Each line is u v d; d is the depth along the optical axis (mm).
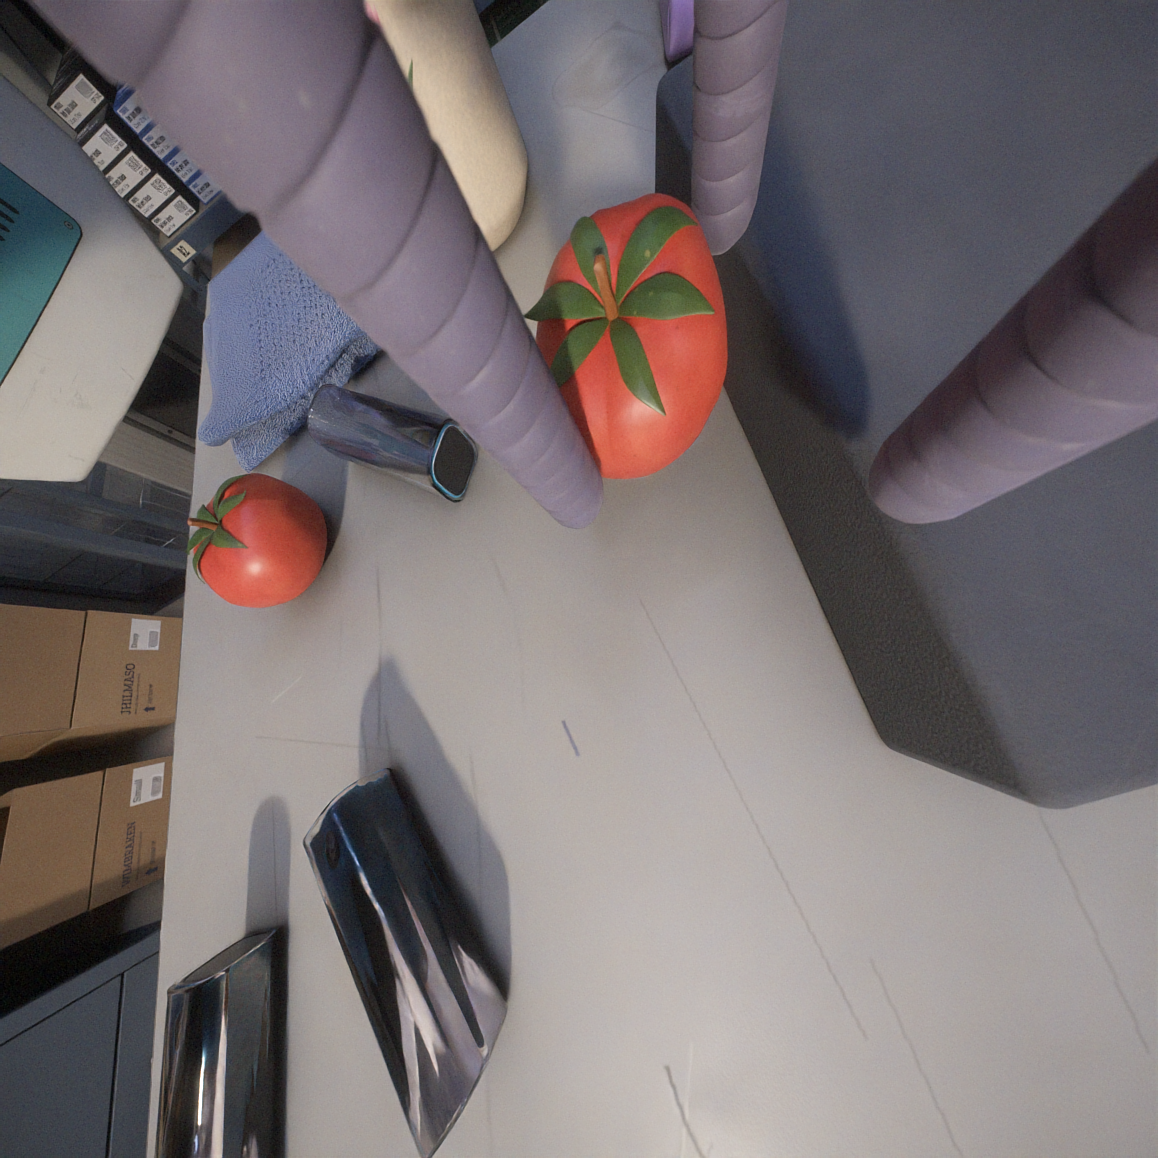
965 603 65
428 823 133
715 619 119
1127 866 82
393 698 149
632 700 121
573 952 111
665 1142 95
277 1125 126
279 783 157
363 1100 120
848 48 97
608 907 111
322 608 171
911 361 76
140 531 1442
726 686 114
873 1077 87
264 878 149
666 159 125
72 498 910
